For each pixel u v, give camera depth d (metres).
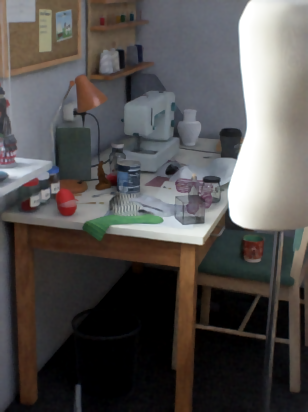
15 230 2.503
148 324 3.344
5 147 2.218
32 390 2.677
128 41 3.520
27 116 2.590
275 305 2.090
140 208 2.515
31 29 2.520
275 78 1.769
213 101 3.645
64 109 2.879
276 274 2.062
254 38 1.760
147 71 3.698
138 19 3.638
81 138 2.851
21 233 2.500
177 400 2.507
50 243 2.496
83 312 2.799
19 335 2.619
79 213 2.477
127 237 2.406
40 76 2.658
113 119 3.480
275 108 1.811
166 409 2.690
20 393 2.690
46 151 2.777
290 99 1.797
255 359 3.059
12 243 2.580
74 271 3.193
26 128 2.592
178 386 2.491
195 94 3.661
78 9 2.889
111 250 2.436
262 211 1.857
